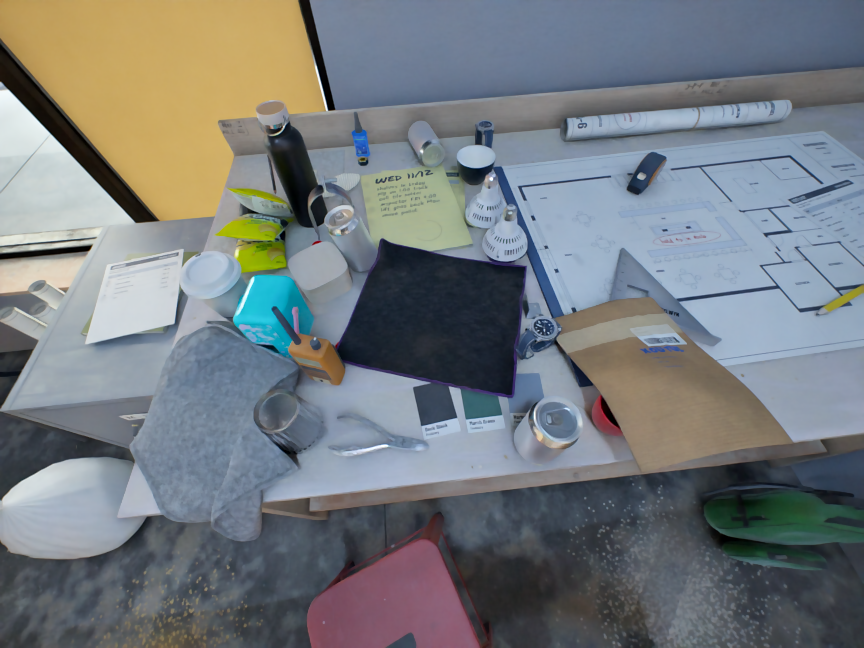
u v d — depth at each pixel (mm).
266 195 660
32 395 814
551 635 1096
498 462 517
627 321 600
